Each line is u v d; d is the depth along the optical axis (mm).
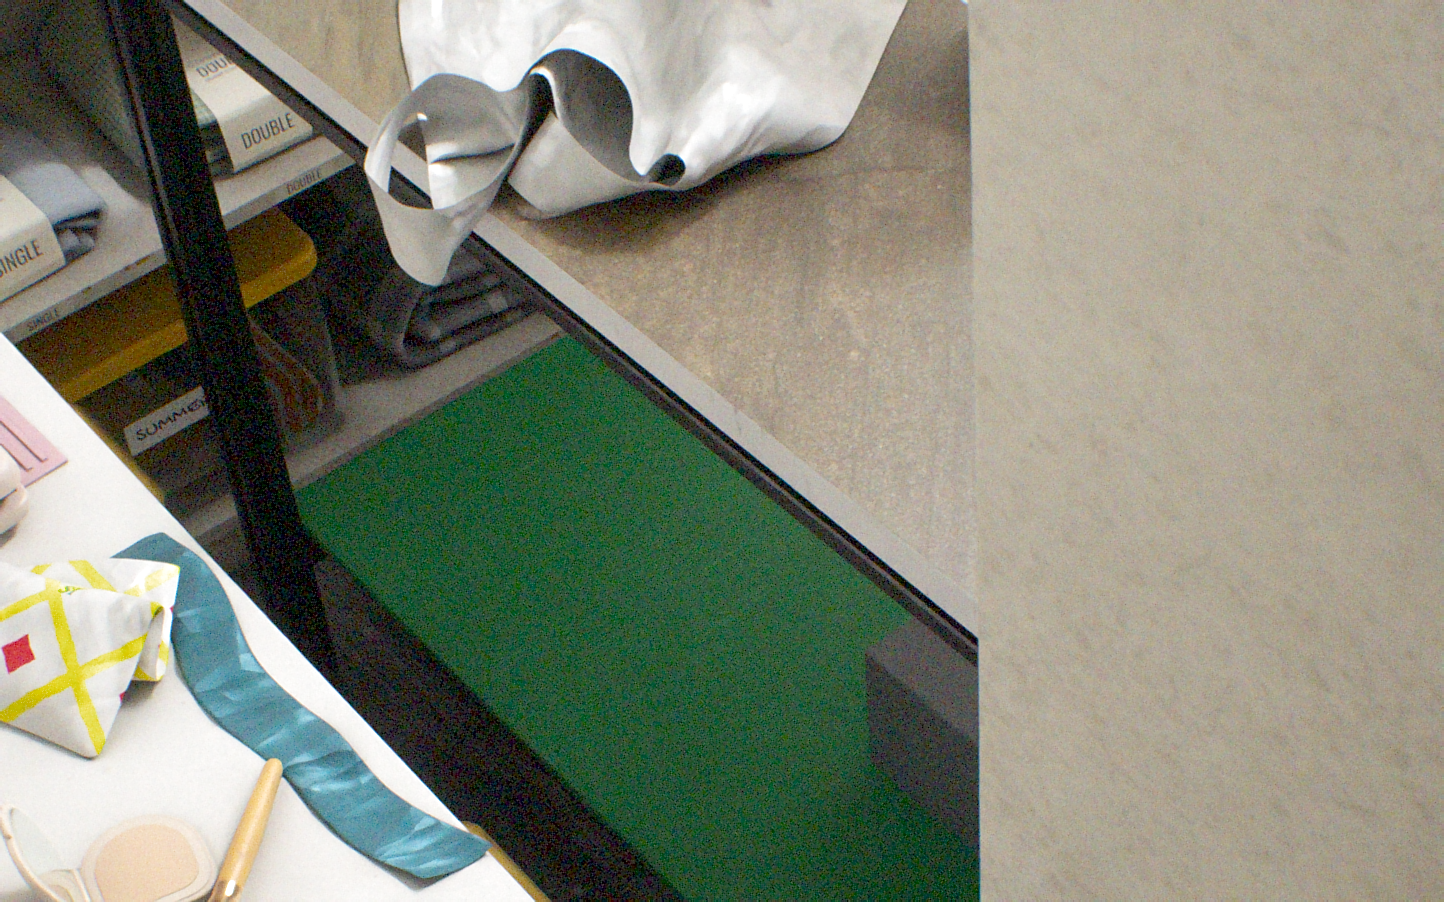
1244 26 633
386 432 2712
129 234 2426
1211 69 652
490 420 2491
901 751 2123
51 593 1610
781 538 2356
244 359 2273
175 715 1590
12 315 2369
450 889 1485
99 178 2486
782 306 1530
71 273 2398
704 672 2263
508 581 2355
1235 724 798
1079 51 693
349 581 2701
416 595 2355
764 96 1590
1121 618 822
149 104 2065
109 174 2489
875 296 1528
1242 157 660
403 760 2541
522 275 1655
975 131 752
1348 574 712
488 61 1704
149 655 1587
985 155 754
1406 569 690
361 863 1504
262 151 2459
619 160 1626
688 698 2246
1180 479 756
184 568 1667
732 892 2111
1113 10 672
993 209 765
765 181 1605
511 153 1640
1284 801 797
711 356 1509
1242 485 732
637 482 2419
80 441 1756
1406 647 707
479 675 2287
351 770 1547
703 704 2240
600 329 1571
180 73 2067
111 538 1694
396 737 2560
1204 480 747
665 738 2221
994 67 728
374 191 1598
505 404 2504
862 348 1501
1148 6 660
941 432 1451
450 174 1632
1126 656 831
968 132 1617
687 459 2432
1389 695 724
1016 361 796
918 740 2088
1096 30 682
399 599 2354
